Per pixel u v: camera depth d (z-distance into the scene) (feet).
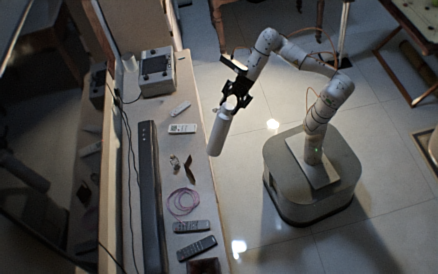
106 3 5.994
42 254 2.557
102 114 4.238
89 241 3.017
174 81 6.169
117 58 6.778
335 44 9.237
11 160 2.098
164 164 5.376
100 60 4.591
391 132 7.225
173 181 5.163
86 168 3.366
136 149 5.628
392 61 8.584
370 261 5.618
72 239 2.699
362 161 6.882
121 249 4.629
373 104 7.771
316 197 5.486
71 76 3.451
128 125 5.957
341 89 3.718
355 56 8.850
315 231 6.112
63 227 2.600
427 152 6.770
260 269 5.813
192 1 11.507
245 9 10.794
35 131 2.500
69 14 3.682
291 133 6.343
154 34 6.728
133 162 5.471
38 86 2.683
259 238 6.172
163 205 4.929
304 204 5.439
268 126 7.750
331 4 10.479
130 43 6.776
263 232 6.235
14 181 2.080
